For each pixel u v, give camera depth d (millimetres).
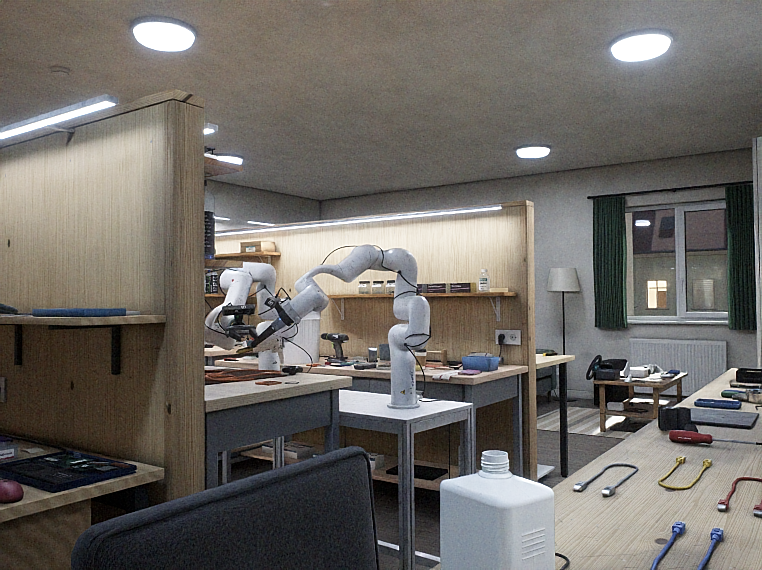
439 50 4138
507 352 3828
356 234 4473
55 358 2080
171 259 1755
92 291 1970
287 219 9586
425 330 2431
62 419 2050
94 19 3650
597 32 3880
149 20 3613
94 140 1979
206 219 1966
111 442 1900
